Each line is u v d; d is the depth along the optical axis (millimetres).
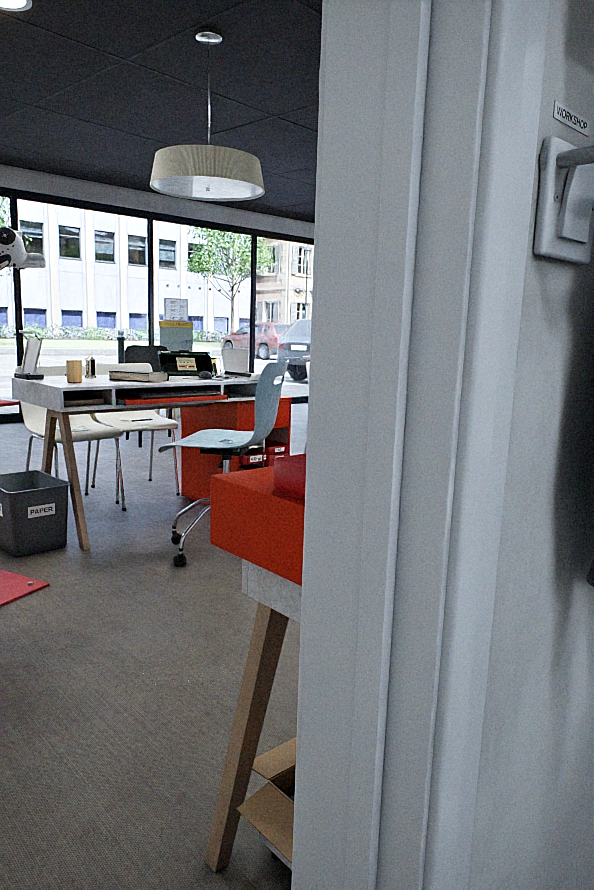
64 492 2875
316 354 560
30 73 3837
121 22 3155
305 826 637
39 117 4651
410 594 506
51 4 3000
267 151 5342
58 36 3324
